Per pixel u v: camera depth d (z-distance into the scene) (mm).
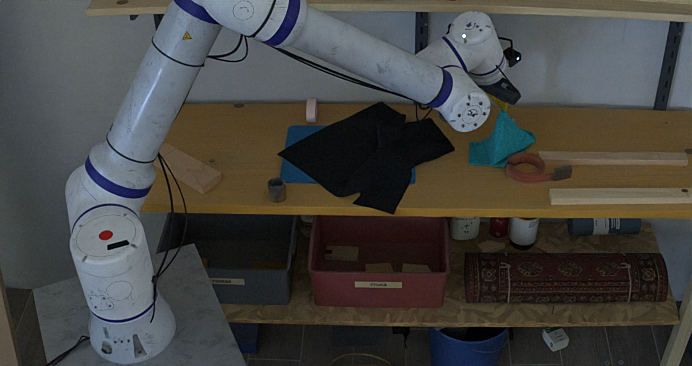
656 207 2102
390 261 2603
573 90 2446
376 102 2508
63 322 1898
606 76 2409
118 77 2490
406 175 2203
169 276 2013
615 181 2186
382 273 2360
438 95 1802
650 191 2120
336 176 2214
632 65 2380
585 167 2234
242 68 2455
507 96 2066
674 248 2816
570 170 2185
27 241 2936
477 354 2593
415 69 1755
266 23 1547
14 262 3008
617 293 2407
